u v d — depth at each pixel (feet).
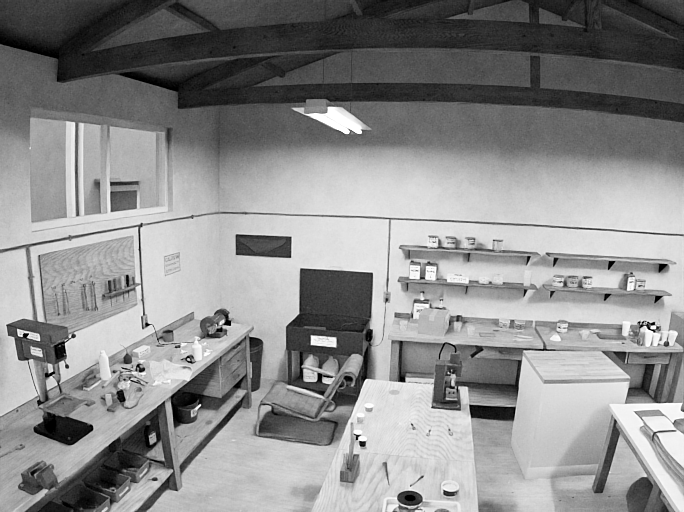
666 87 13.539
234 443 13.363
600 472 10.423
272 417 15.119
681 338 13.708
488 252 15.069
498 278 15.311
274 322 17.769
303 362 17.803
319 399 14.458
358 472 7.535
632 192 14.422
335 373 16.263
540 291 15.623
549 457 11.402
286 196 16.878
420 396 10.497
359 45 7.465
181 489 10.875
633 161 14.247
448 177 15.651
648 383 14.912
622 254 14.823
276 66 15.249
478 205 15.599
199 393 13.735
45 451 7.137
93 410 8.941
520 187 15.217
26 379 8.406
